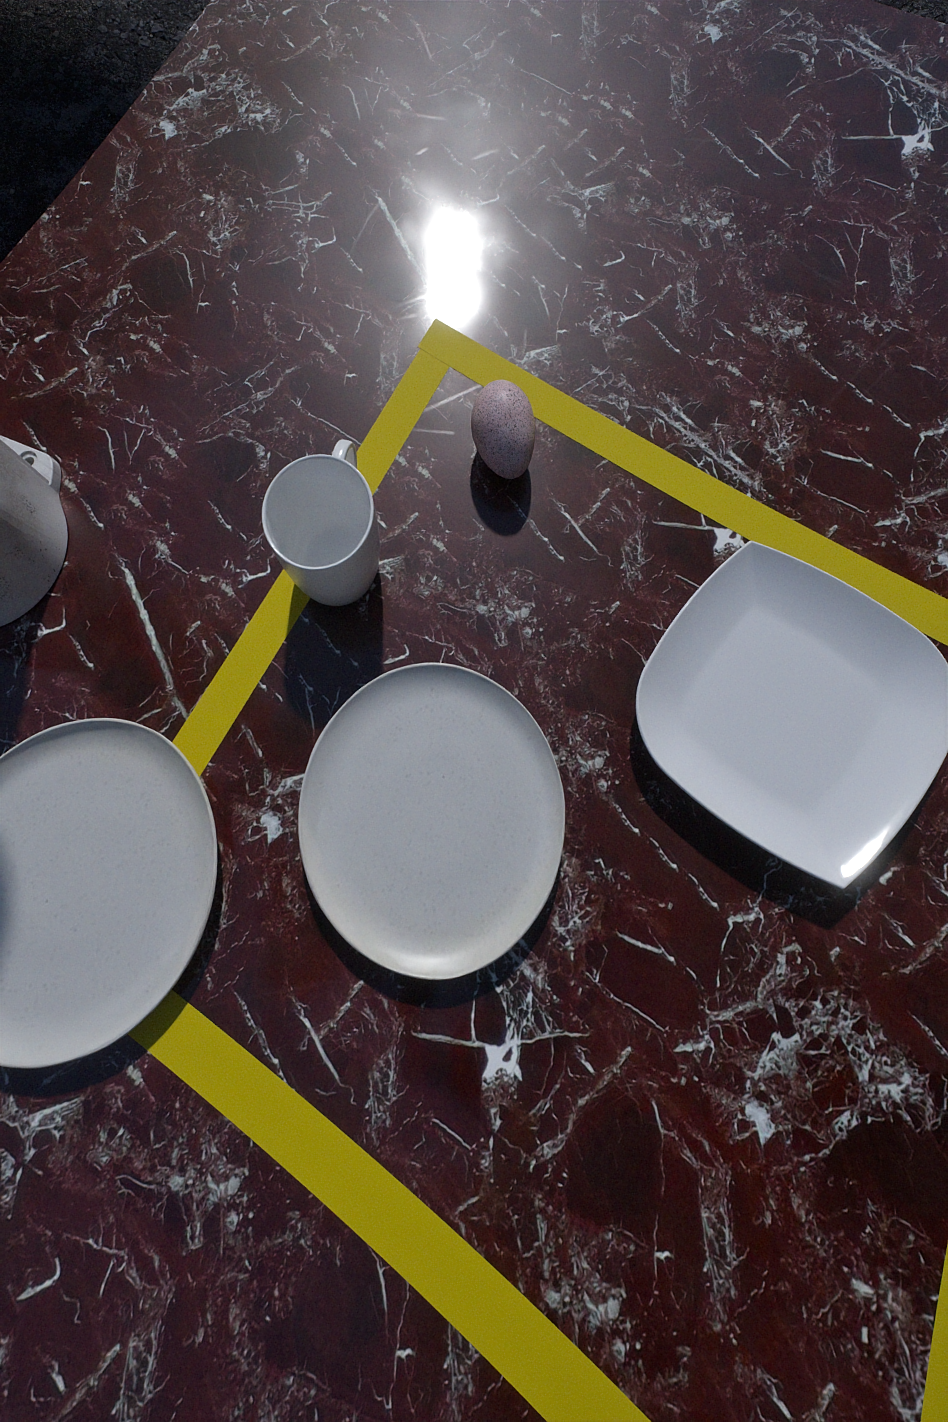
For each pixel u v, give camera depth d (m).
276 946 0.449
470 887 0.450
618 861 0.462
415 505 0.541
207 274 0.605
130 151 0.640
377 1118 0.421
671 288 0.598
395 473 0.549
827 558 0.524
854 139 0.636
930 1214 0.410
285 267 0.607
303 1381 0.389
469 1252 0.402
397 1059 0.430
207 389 0.572
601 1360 0.390
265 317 0.592
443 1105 0.422
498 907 0.446
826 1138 0.418
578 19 0.682
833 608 0.496
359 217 0.622
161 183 0.631
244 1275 0.401
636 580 0.521
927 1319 0.397
